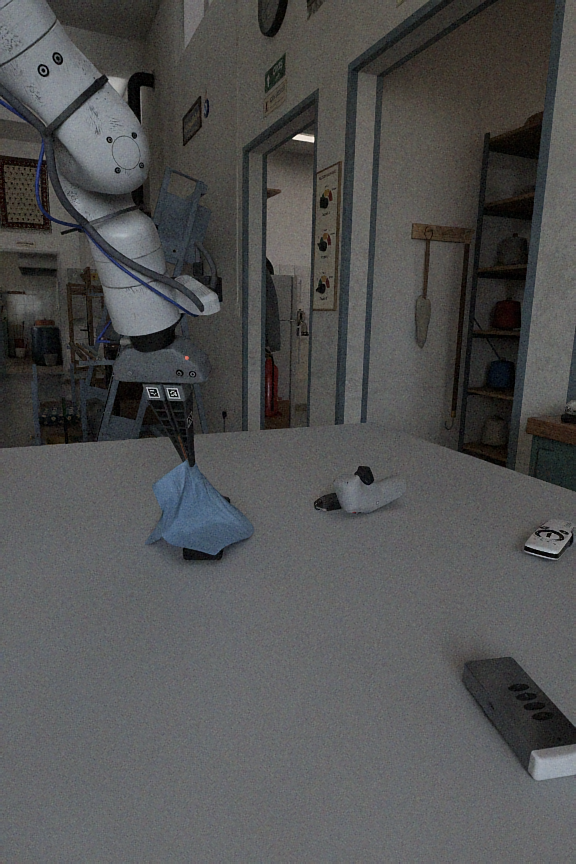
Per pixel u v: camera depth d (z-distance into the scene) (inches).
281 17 107.20
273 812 13.86
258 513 34.62
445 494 39.04
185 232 139.26
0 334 362.21
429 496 38.54
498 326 110.48
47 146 17.53
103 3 197.90
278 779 14.85
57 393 297.92
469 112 103.82
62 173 19.92
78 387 322.70
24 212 369.30
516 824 13.66
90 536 30.61
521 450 60.79
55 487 38.95
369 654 20.41
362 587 25.44
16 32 15.85
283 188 254.63
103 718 16.95
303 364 251.42
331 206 94.46
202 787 14.56
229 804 14.07
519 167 111.10
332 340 98.30
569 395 54.71
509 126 108.16
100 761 15.33
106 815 13.70
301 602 24.01
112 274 21.23
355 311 95.49
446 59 99.68
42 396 286.62
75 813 13.73
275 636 21.44
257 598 24.28
